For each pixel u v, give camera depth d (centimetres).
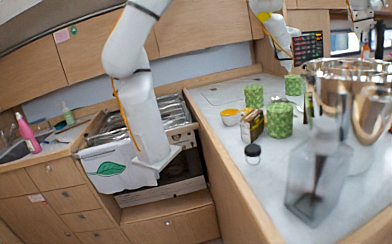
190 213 94.7
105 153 71.7
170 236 100.3
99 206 83.9
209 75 121.2
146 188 90.2
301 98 70.7
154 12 34.3
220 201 69.8
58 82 99.0
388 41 152.6
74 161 72.7
